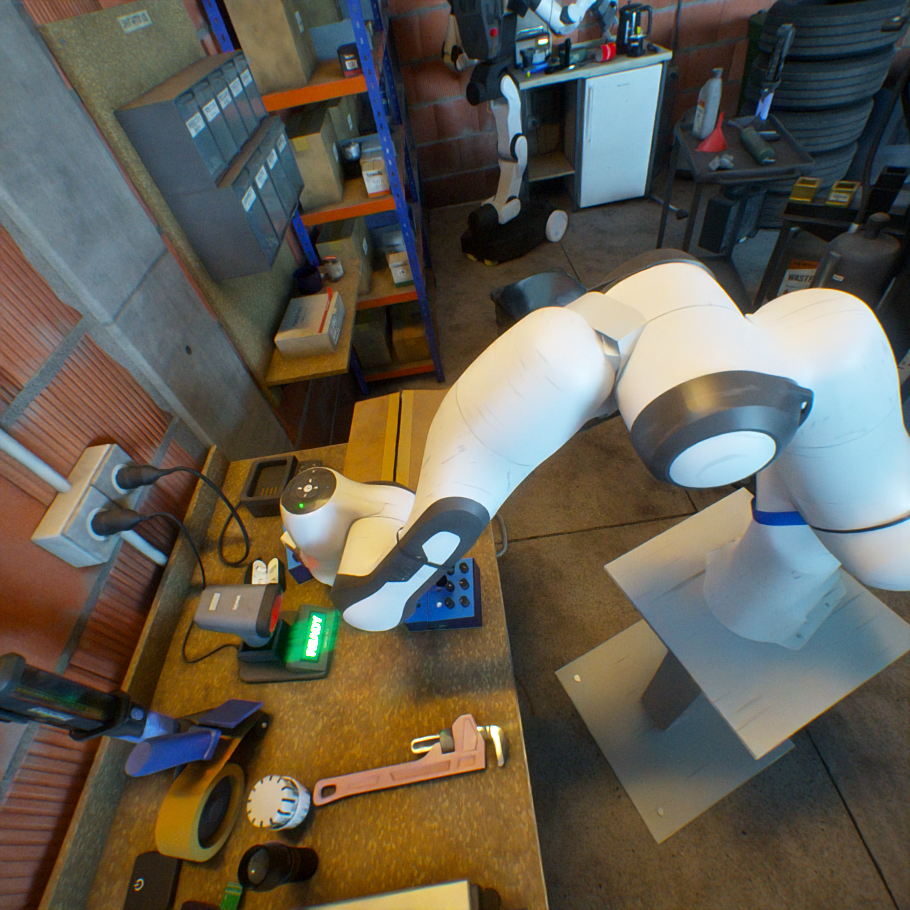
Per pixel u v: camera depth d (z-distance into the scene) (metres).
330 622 0.767
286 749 0.674
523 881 0.546
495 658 0.714
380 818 0.605
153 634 0.773
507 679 0.692
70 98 0.812
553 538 1.787
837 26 2.254
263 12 1.425
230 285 1.267
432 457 0.425
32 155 0.718
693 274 0.365
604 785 1.272
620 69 2.922
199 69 1.146
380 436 0.868
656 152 3.822
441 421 0.419
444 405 0.423
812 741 1.273
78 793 0.651
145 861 0.601
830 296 0.344
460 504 0.410
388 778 0.617
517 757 0.626
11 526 0.619
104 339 0.825
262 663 0.746
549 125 3.600
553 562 1.723
